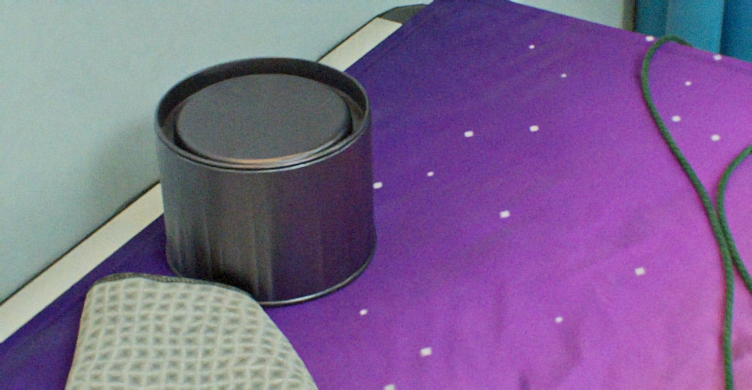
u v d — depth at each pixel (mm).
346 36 746
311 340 512
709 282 533
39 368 502
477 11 711
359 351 507
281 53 699
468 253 551
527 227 564
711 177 589
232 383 469
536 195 582
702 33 987
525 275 539
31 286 543
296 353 507
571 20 702
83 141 592
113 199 619
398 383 493
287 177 499
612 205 575
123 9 590
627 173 593
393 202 580
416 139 618
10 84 545
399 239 560
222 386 469
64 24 562
